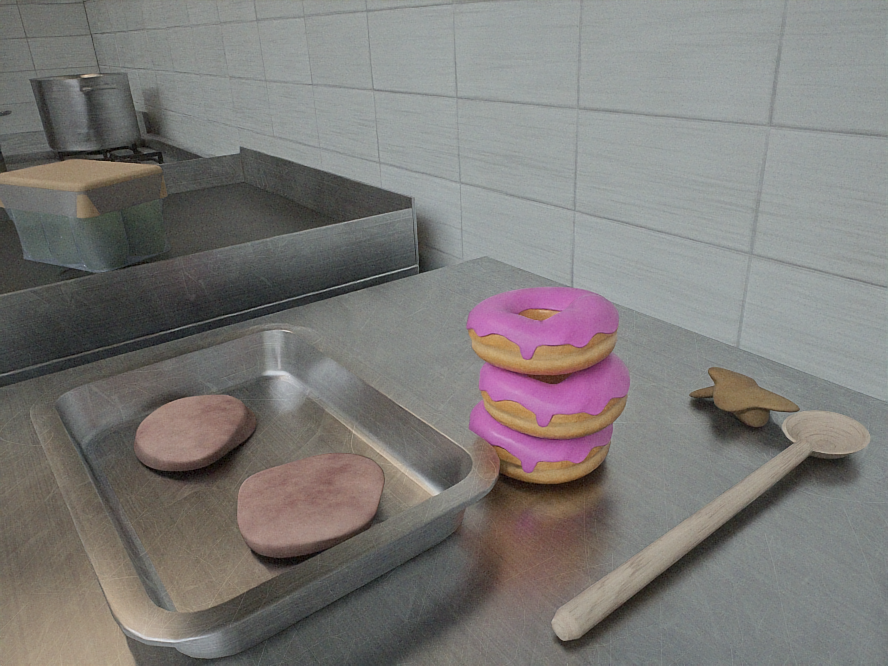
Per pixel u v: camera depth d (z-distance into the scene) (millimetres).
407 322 740
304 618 374
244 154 1442
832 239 553
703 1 587
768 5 544
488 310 458
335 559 350
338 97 1164
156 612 323
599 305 453
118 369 563
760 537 415
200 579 399
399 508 449
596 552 410
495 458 424
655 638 351
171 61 1888
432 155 983
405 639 358
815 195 555
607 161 722
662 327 698
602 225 752
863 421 525
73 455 449
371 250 935
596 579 390
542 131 788
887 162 505
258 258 845
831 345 578
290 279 879
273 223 1147
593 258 777
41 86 1861
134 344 791
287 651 354
